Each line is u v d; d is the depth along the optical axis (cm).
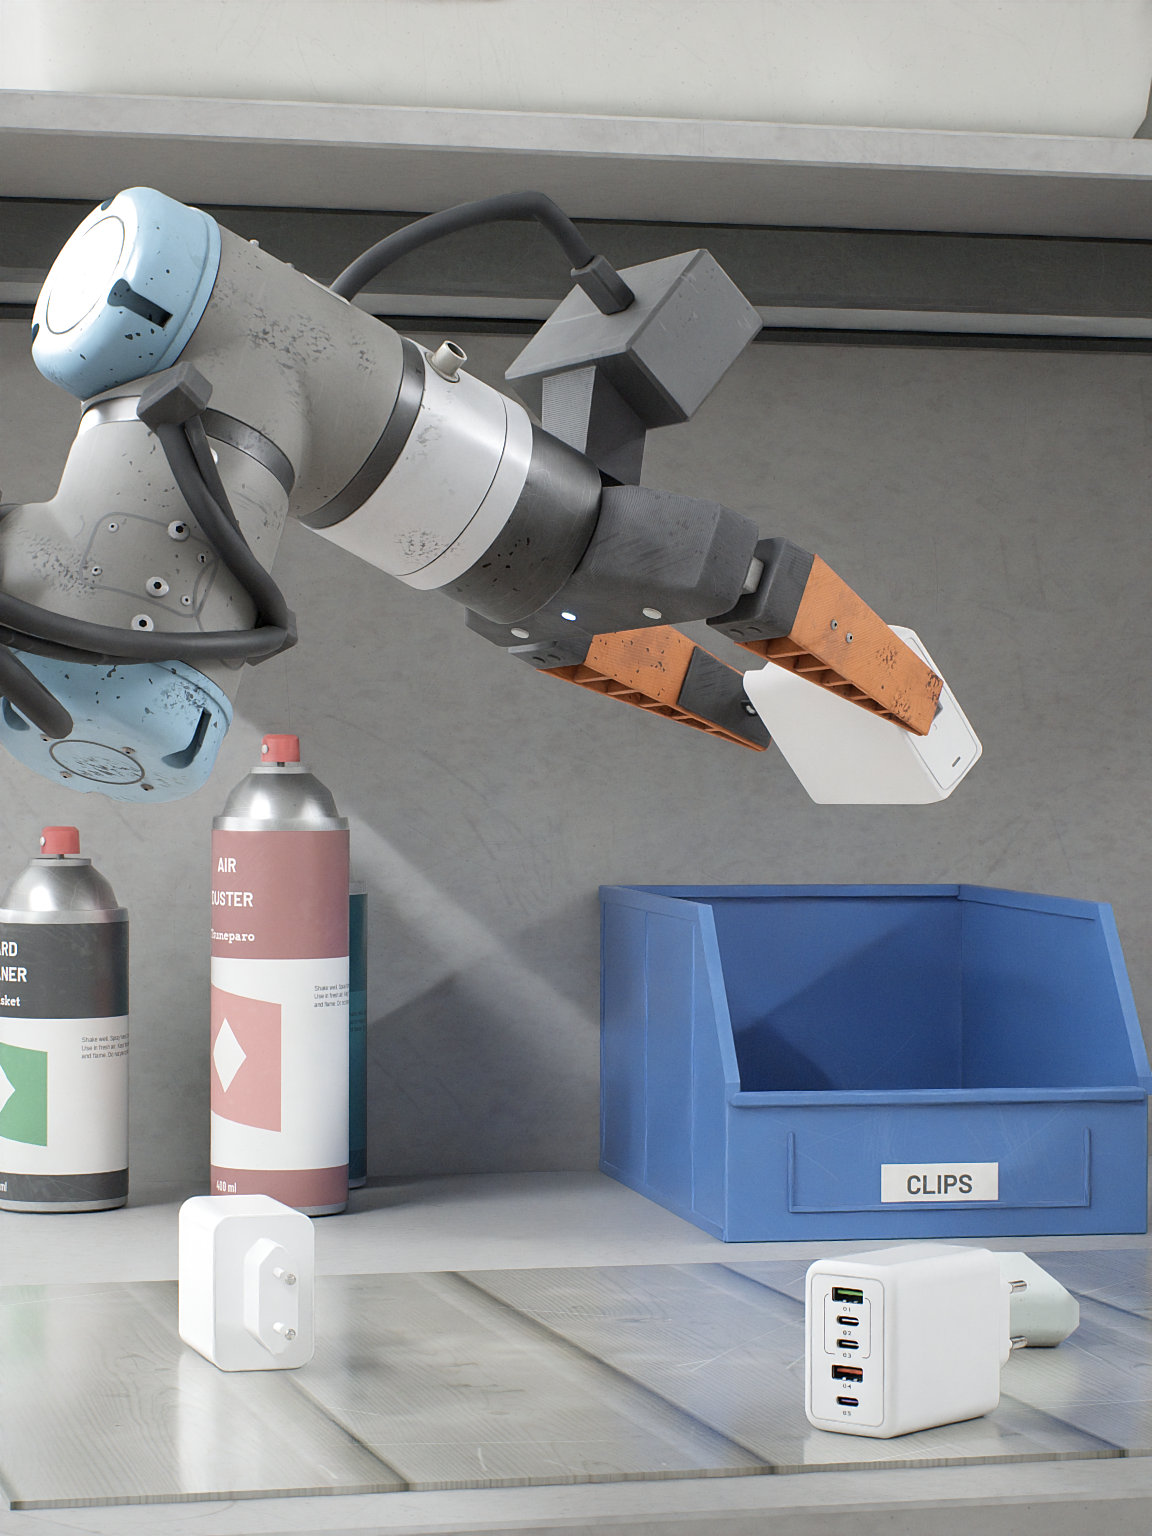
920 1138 180.0
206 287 108.9
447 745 206.0
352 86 169.2
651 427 119.8
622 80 171.8
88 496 107.9
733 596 115.4
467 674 206.2
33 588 107.3
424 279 186.4
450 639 206.0
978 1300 130.6
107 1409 132.7
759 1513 117.4
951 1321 129.4
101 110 163.0
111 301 108.5
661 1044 192.2
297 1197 186.5
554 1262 171.8
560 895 207.6
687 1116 186.4
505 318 234.5
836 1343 128.4
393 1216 187.9
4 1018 189.0
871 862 212.0
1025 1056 199.9
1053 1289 146.5
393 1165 205.4
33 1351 145.0
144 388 108.9
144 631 103.7
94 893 189.5
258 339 109.9
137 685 105.3
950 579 213.0
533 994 207.3
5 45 178.9
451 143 166.8
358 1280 164.0
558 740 207.5
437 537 114.4
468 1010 206.4
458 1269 169.5
